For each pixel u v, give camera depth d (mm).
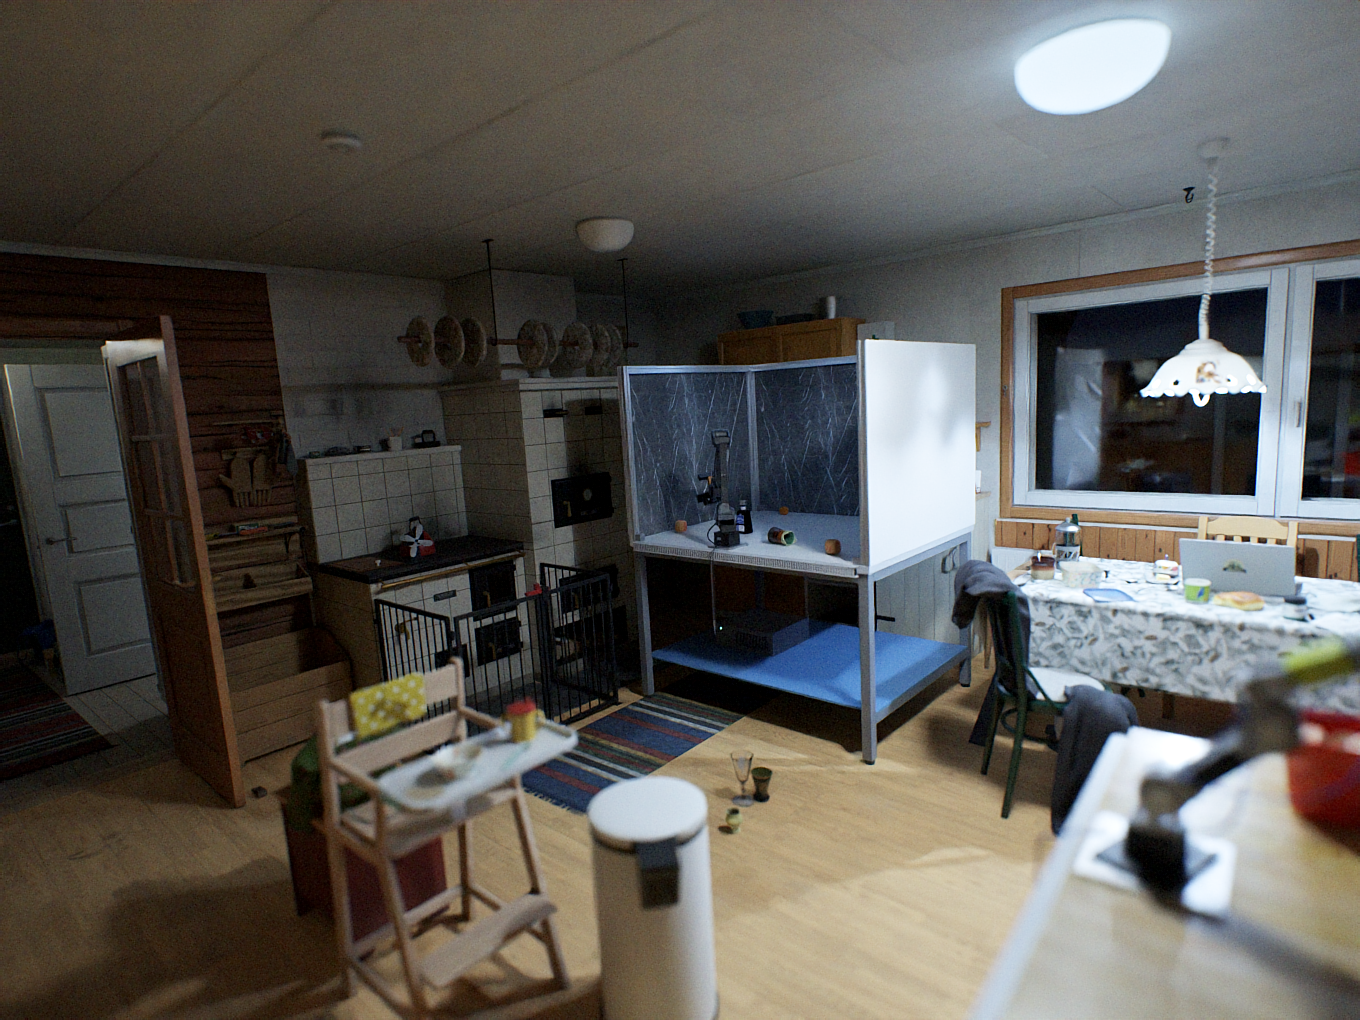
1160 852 1260
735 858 2718
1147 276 3917
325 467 4157
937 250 4608
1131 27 1788
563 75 1935
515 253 4081
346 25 1628
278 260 3912
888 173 2982
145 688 4894
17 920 2605
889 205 3502
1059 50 1852
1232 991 1029
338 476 4213
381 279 4472
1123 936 1142
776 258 4682
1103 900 1223
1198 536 3771
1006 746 3437
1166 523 4028
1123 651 2942
